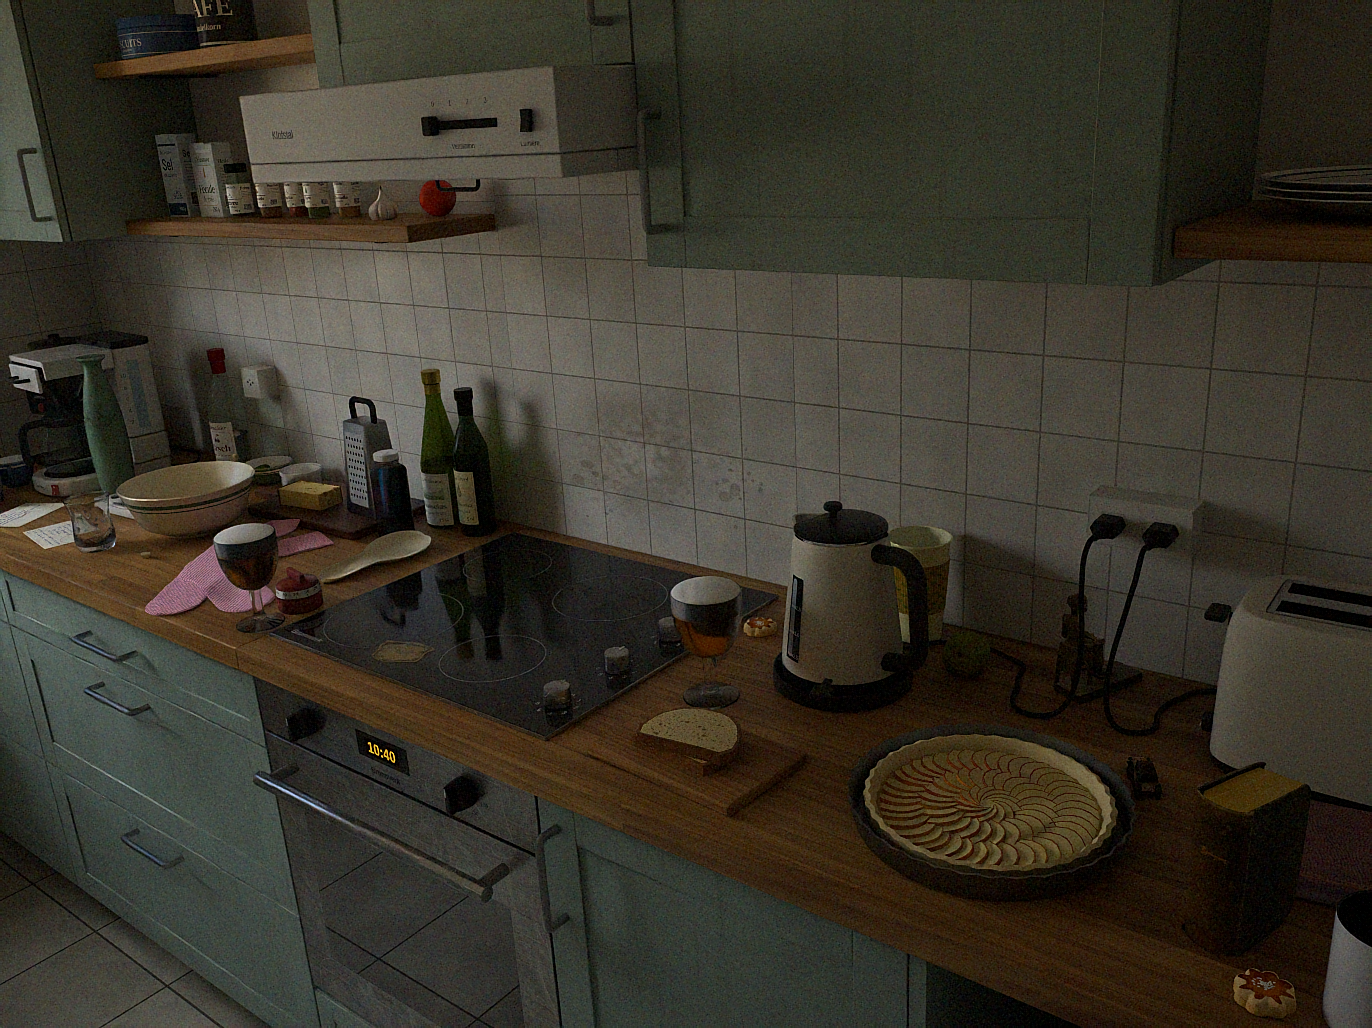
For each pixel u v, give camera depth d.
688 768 1.312
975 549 1.615
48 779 2.464
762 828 1.225
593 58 1.374
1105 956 1.016
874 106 1.179
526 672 1.591
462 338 2.146
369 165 1.475
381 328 2.284
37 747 2.449
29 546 2.234
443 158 1.390
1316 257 1.007
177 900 2.224
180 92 2.446
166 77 2.288
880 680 1.457
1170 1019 0.943
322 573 1.980
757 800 1.275
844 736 1.395
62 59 2.254
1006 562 1.591
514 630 1.725
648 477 1.958
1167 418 1.403
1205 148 1.115
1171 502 1.401
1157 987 0.978
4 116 2.317
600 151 1.323
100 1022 2.293
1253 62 1.200
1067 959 1.015
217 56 2.039
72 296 2.936
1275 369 1.314
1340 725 1.172
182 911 2.225
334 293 2.345
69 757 2.350
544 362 2.032
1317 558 1.344
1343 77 1.202
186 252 2.640
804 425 1.732
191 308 2.695
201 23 2.120
